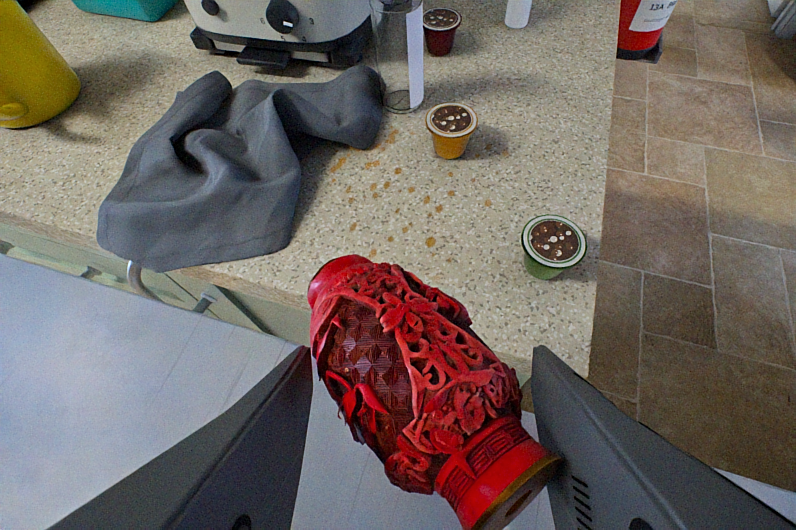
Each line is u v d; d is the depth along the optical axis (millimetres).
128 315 225
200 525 51
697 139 1516
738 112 1578
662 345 1132
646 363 1109
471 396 73
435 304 88
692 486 50
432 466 75
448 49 352
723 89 1648
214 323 220
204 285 451
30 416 199
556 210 269
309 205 280
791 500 169
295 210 278
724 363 1100
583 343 224
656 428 1026
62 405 201
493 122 314
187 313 224
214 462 56
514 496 67
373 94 318
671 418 1036
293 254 261
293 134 310
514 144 301
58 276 239
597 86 330
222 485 56
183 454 58
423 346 79
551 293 240
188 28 398
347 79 320
